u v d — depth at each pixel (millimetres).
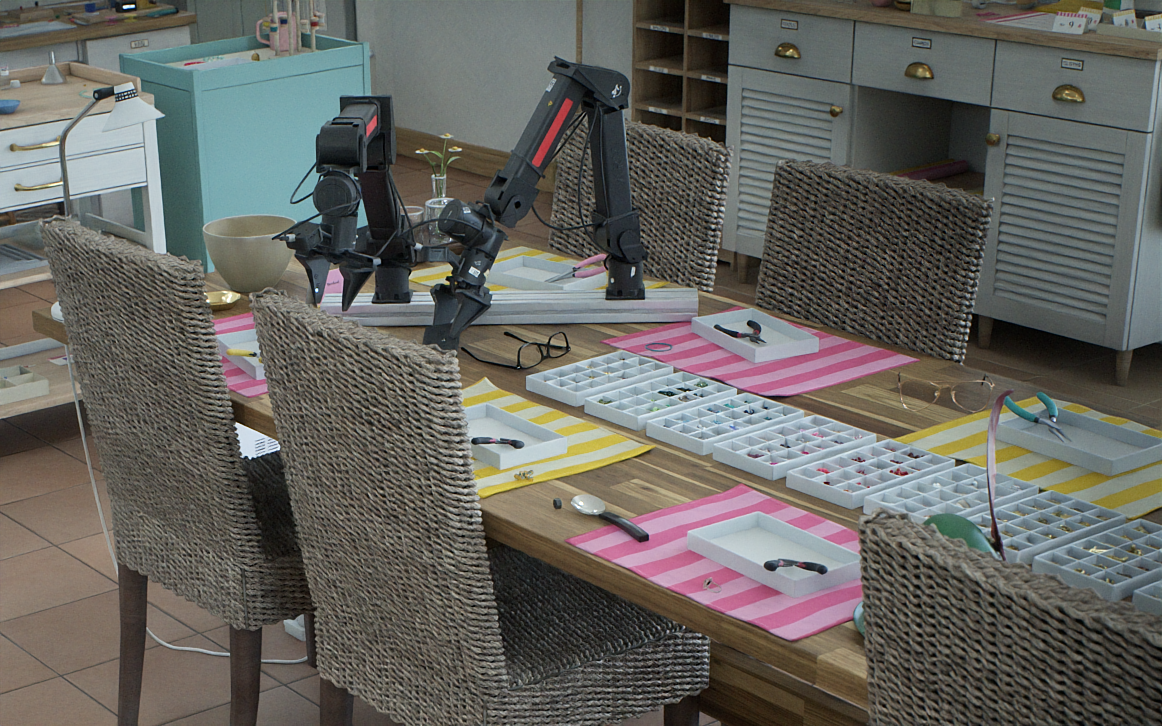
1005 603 2163
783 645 2648
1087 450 3175
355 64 5833
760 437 3272
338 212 3366
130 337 3623
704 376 3585
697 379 3516
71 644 4593
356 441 3144
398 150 8805
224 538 3711
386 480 3128
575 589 3529
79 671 4468
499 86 8170
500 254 4360
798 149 6410
